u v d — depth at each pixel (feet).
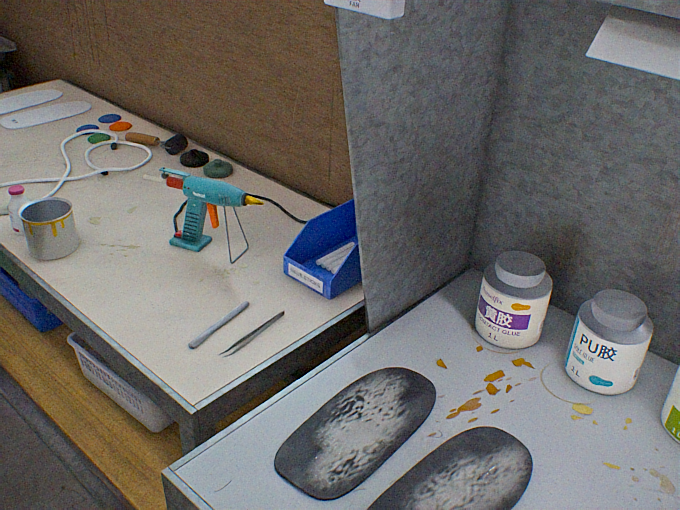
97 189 5.066
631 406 3.256
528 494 2.800
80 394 5.817
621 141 3.291
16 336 6.421
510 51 3.515
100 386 5.821
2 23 7.877
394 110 3.035
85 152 5.562
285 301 3.980
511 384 3.361
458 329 3.715
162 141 5.671
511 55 3.520
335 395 3.224
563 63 3.344
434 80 3.177
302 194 5.122
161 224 4.667
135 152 5.643
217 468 2.855
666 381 3.415
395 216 3.386
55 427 6.345
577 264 3.720
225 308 3.900
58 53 7.173
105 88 6.754
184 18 5.455
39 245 4.184
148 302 3.918
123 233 4.549
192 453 2.919
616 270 3.570
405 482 2.809
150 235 4.540
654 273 3.429
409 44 2.929
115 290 4.003
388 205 3.300
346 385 3.313
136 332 3.687
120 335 3.660
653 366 3.510
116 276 4.124
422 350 3.555
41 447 6.133
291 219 4.794
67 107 6.419
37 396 5.771
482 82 3.509
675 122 3.081
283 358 3.587
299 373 6.266
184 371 3.444
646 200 3.316
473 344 3.611
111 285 4.043
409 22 2.870
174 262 4.278
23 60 7.845
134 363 3.480
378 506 2.703
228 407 3.396
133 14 5.931
